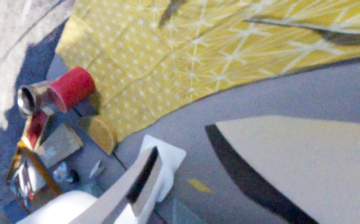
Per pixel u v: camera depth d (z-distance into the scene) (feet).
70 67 1.492
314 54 0.533
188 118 0.743
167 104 0.851
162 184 0.790
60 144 1.937
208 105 0.663
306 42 0.534
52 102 1.486
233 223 0.798
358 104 0.541
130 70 1.033
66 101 1.181
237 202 0.748
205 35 0.606
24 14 4.513
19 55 5.595
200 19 0.605
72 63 1.455
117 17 0.889
